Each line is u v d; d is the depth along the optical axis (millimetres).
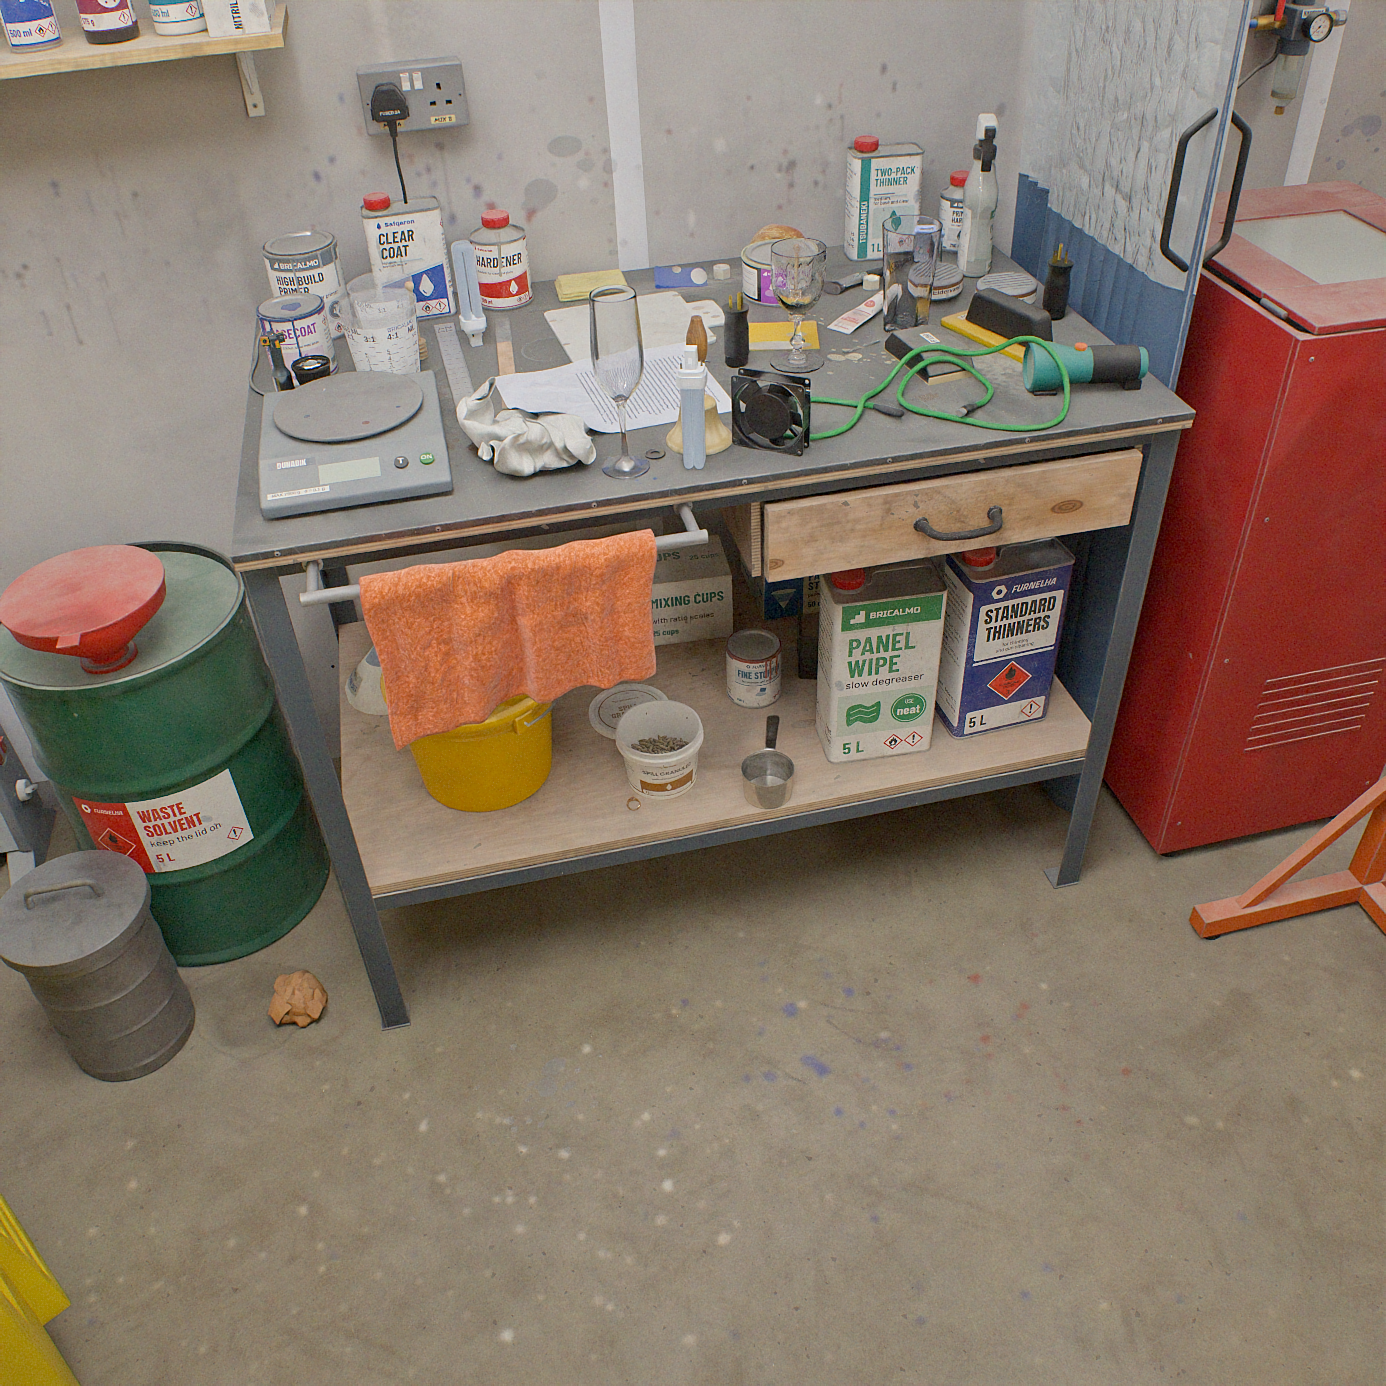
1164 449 1620
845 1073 1878
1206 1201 1695
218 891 1994
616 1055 1917
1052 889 2143
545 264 1971
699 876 2197
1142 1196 1705
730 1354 1564
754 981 2017
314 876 2170
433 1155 1795
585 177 1903
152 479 2036
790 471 1485
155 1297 1641
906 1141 1786
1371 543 1813
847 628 1778
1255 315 1641
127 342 1893
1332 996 1947
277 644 1492
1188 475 1864
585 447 1495
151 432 1988
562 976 2038
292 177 1805
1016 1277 1626
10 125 1676
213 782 1883
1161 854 2192
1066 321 1793
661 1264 1659
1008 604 1827
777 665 2019
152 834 1886
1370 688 2016
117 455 1997
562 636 1475
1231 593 1810
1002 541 1631
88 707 1726
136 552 1765
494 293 1877
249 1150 1809
